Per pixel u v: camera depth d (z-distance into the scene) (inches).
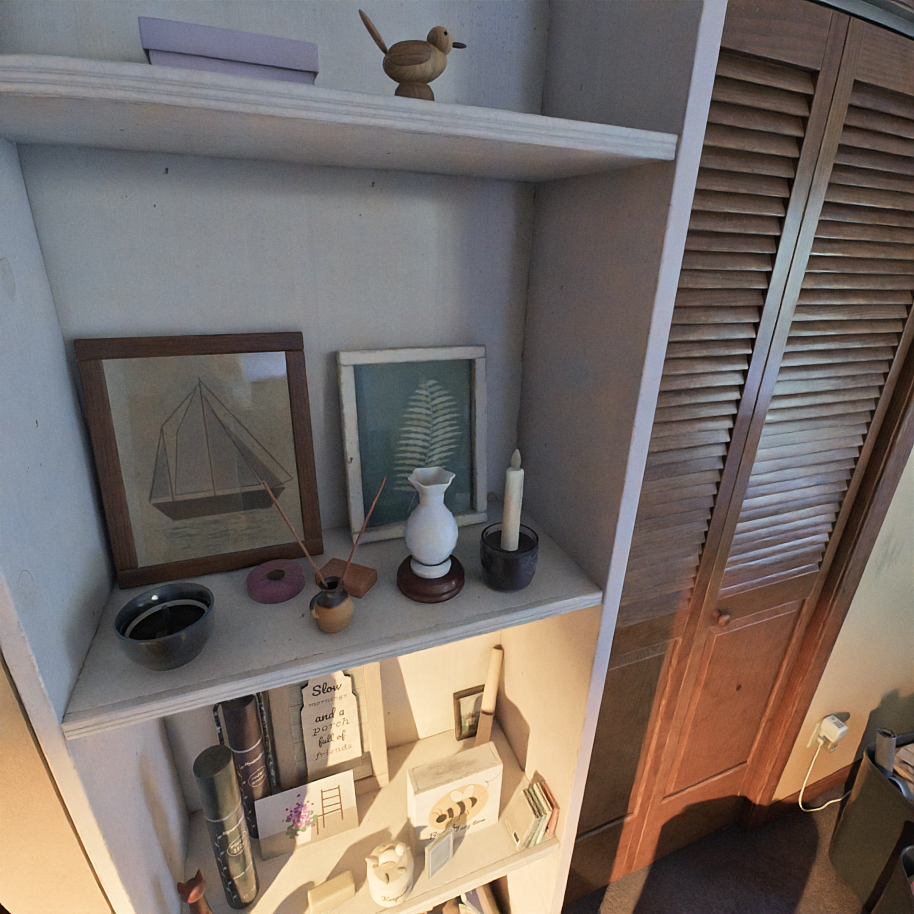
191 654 19.16
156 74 11.93
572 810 30.83
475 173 23.61
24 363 17.50
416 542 22.77
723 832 69.59
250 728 28.35
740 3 28.14
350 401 25.49
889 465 48.52
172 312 22.50
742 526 46.40
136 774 23.91
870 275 40.87
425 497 22.52
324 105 13.38
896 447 47.83
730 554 46.98
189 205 21.31
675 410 38.14
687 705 53.94
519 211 26.57
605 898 62.07
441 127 14.61
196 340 22.67
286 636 21.19
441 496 22.71
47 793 17.74
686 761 58.51
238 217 22.11
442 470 23.40
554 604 23.73
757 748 64.10
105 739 20.75
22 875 18.58
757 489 45.30
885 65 33.28
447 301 26.93
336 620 20.96
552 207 25.23
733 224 33.76
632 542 41.49
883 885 58.00
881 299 41.91
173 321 22.64
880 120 35.29
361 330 25.84
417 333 26.97
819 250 37.33
